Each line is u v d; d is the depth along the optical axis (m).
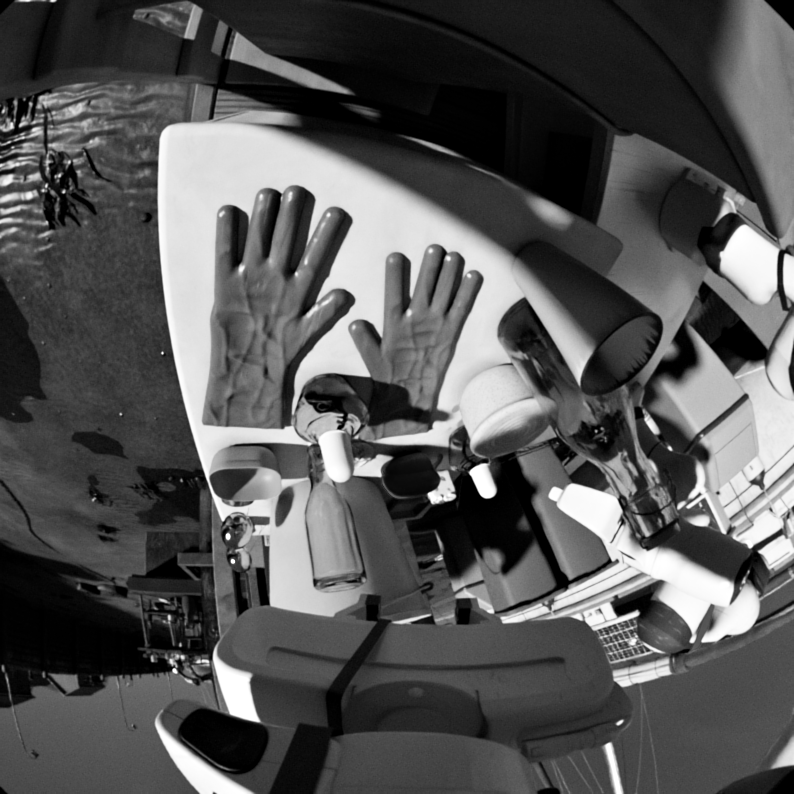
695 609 0.256
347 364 0.367
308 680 0.101
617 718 0.076
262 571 1.993
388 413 0.437
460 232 0.273
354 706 0.102
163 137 0.149
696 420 0.984
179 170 0.172
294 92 0.467
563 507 0.383
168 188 0.179
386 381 0.391
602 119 0.167
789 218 0.075
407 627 0.158
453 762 0.052
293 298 0.278
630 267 0.494
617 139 0.299
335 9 0.116
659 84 0.064
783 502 1.057
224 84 0.407
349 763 0.054
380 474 0.587
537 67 0.135
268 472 0.479
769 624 1.135
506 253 0.300
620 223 0.416
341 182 0.218
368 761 0.054
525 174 0.577
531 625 0.151
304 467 0.509
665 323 0.658
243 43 0.328
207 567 2.694
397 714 0.098
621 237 0.438
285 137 0.180
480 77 0.242
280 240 0.234
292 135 0.181
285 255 0.245
